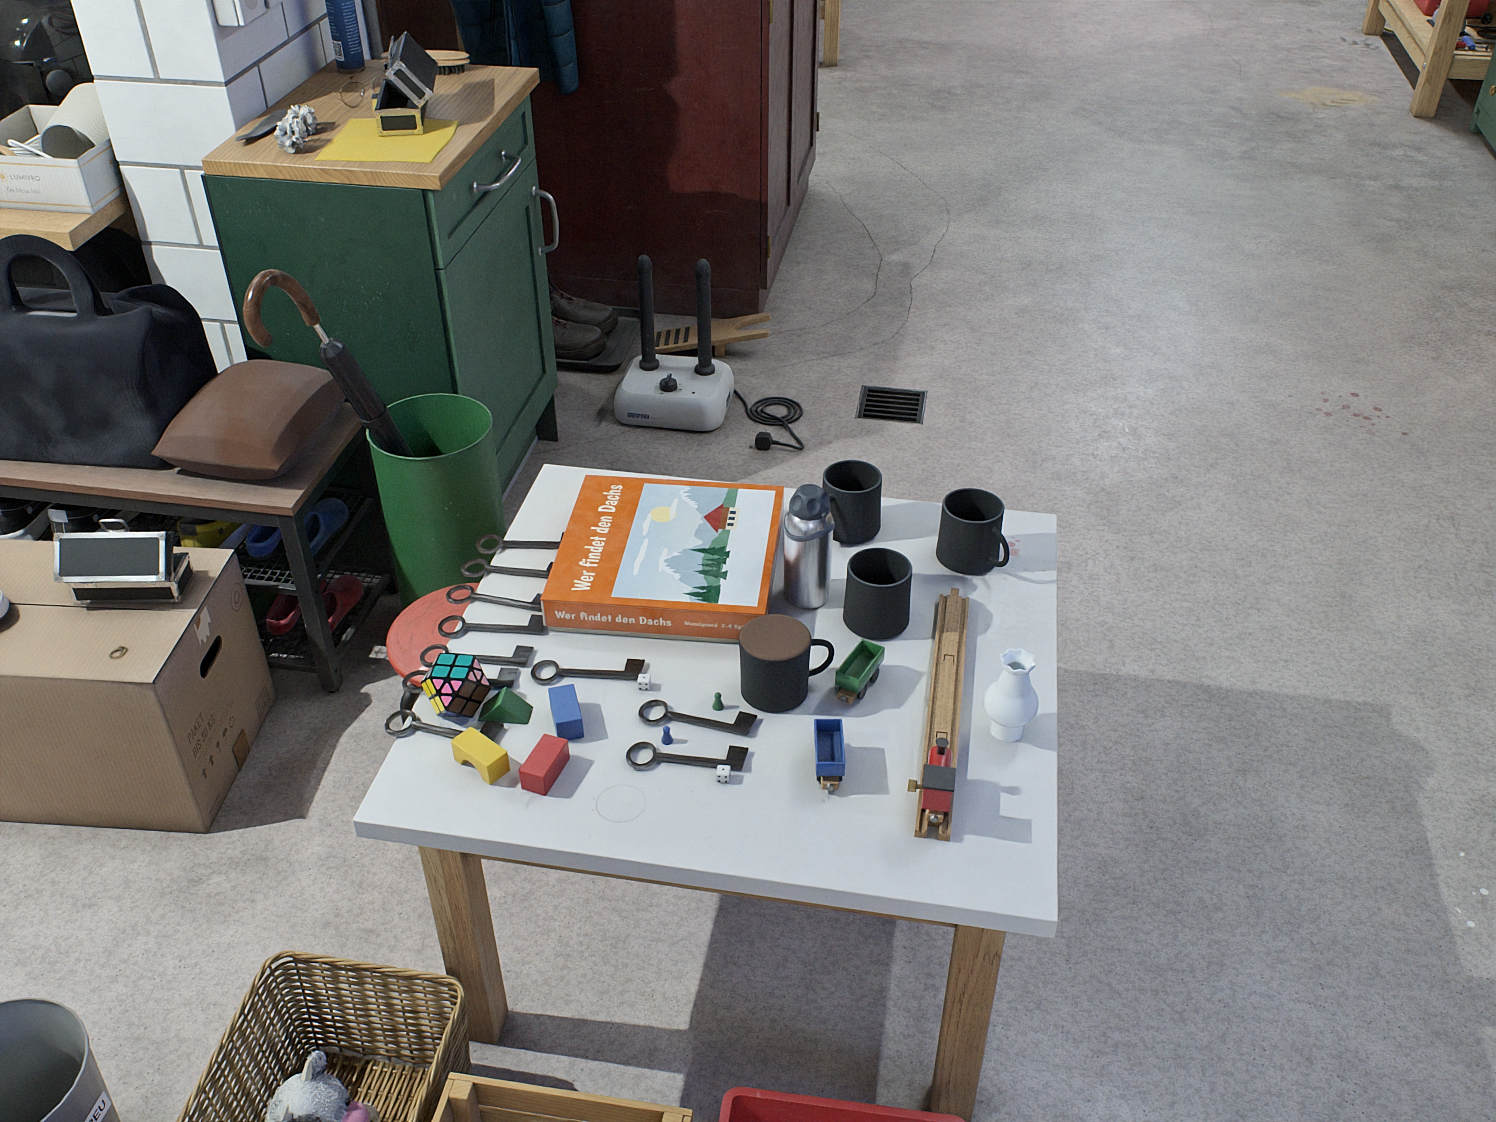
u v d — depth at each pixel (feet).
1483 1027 6.261
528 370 9.358
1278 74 16.920
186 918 6.818
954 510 6.390
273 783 7.543
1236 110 15.913
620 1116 5.341
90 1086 5.332
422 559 7.817
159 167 8.077
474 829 5.110
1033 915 4.772
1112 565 9.040
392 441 7.466
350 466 8.553
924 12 19.178
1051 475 9.895
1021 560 6.396
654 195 11.297
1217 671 8.203
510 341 8.923
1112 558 9.101
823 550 5.939
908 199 13.924
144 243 8.419
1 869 7.077
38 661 6.714
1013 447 10.197
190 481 7.460
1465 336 11.504
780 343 11.516
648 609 5.860
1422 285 12.270
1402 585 8.844
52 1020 5.551
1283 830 7.208
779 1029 6.286
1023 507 9.579
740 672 5.617
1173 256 12.797
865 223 13.460
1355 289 12.219
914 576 6.306
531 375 9.435
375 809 5.194
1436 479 9.809
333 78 8.492
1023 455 10.109
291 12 8.312
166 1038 6.278
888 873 4.926
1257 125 15.517
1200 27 18.499
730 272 11.590
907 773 5.317
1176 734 7.782
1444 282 12.314
